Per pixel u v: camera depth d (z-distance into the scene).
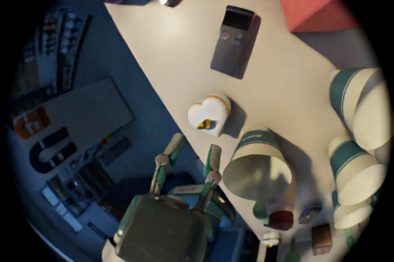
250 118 0.192
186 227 0.050
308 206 0.223
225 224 0.526
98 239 2.801
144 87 1.377
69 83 1.986
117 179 3.566
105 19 1.087
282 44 0.124
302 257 0.292
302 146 0.175
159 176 0.102
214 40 0.156
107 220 3.423
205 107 0.173
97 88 1.314
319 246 0.183
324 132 0.148
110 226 3.395
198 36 0.161
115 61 1.357
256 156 0.205
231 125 0.211
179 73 0.201
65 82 1.856
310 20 0.060
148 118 1.584
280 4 0.097
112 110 1.430
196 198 0.483
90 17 1.098
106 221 3.376
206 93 0.201
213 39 0.156
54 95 1.837
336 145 0.130
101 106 1.317
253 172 0.182
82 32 1.233
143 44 0.196
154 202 0.057
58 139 0.772
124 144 1.923
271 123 0.182
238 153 0.136
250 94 0.175
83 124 1.086
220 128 0.182
